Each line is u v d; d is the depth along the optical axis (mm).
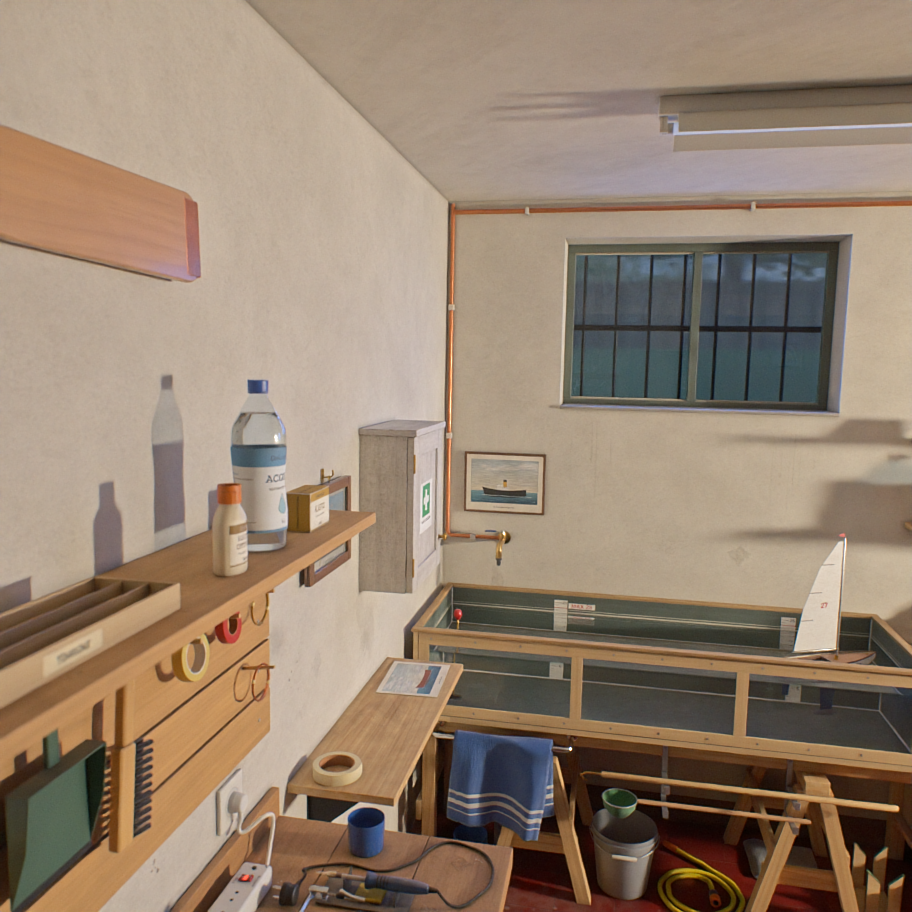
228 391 1357
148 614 832
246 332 1414
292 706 1698
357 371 2032
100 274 1010
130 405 1084
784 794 2399
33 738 614
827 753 2377
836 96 1722
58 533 953
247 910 1289
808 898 2667
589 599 3019
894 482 2810
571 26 1436
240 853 1433
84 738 986
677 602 2951
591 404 3120
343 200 1877
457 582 3178
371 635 2252
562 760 3173
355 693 2128
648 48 1529
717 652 2424
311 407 1733
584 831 3027
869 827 2961
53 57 911
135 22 1059
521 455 3056
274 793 1575
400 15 1404
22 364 883
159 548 1169
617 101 1838
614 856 2594
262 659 1491
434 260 2824
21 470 889
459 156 2351
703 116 1747
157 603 848
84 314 983
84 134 969
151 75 1100
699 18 1394
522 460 3057
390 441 2052
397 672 2296
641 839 2765
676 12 1372
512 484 3075
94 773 946
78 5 949
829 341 2958
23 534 896
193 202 1161
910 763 2332
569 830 2598
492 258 3005
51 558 943
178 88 1167
